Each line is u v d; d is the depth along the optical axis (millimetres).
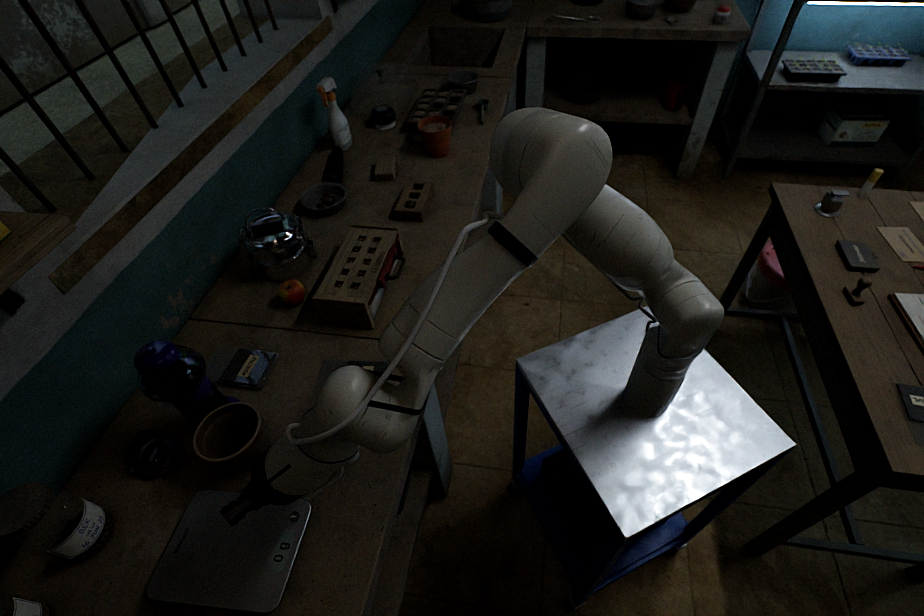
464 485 1677
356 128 1685
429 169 1495
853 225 1390
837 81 2427
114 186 947
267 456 545
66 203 912
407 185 1377
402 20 2317
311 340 1052
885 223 1391
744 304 2196
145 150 1037
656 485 850
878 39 2607
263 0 1561
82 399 871
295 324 1085
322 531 784
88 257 854
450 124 1502
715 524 1566
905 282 1233
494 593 1454
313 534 781
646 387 868
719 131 3086
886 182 2789
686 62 2845
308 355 1025
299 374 993
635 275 581
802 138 2822
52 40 863
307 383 977
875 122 2628
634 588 1451
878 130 2661
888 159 2648
